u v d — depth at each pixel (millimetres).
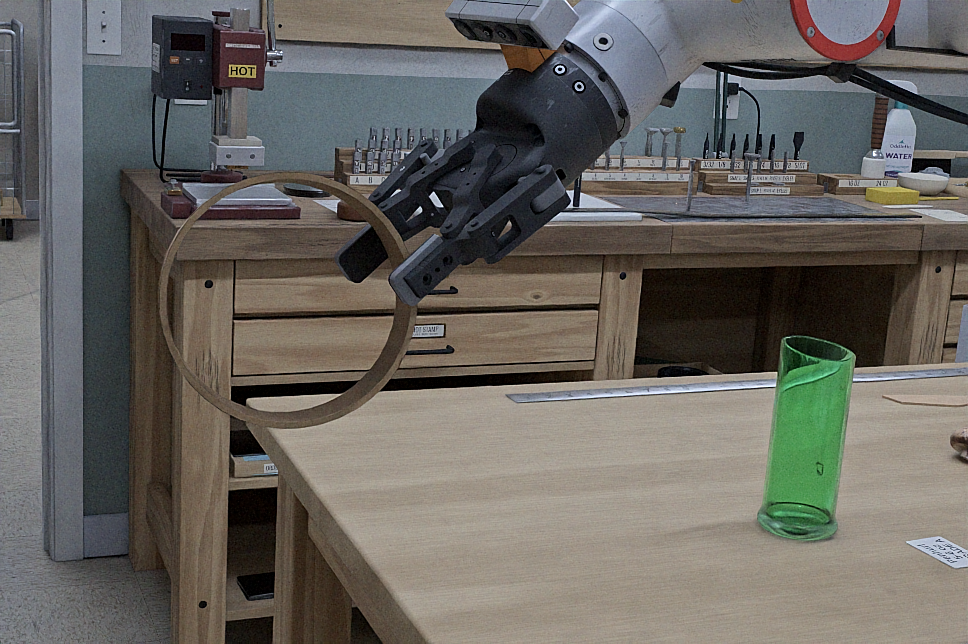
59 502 3217
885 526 1282
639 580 1131
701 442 1485
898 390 1733
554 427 1503
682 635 1040
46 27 2987
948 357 3222
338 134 3263
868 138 3801
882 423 1594
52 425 3183
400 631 1064
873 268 3332
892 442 1527
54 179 3043
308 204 2793
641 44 832
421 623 1032
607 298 2861
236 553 3002
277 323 2618
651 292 3612
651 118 3549
